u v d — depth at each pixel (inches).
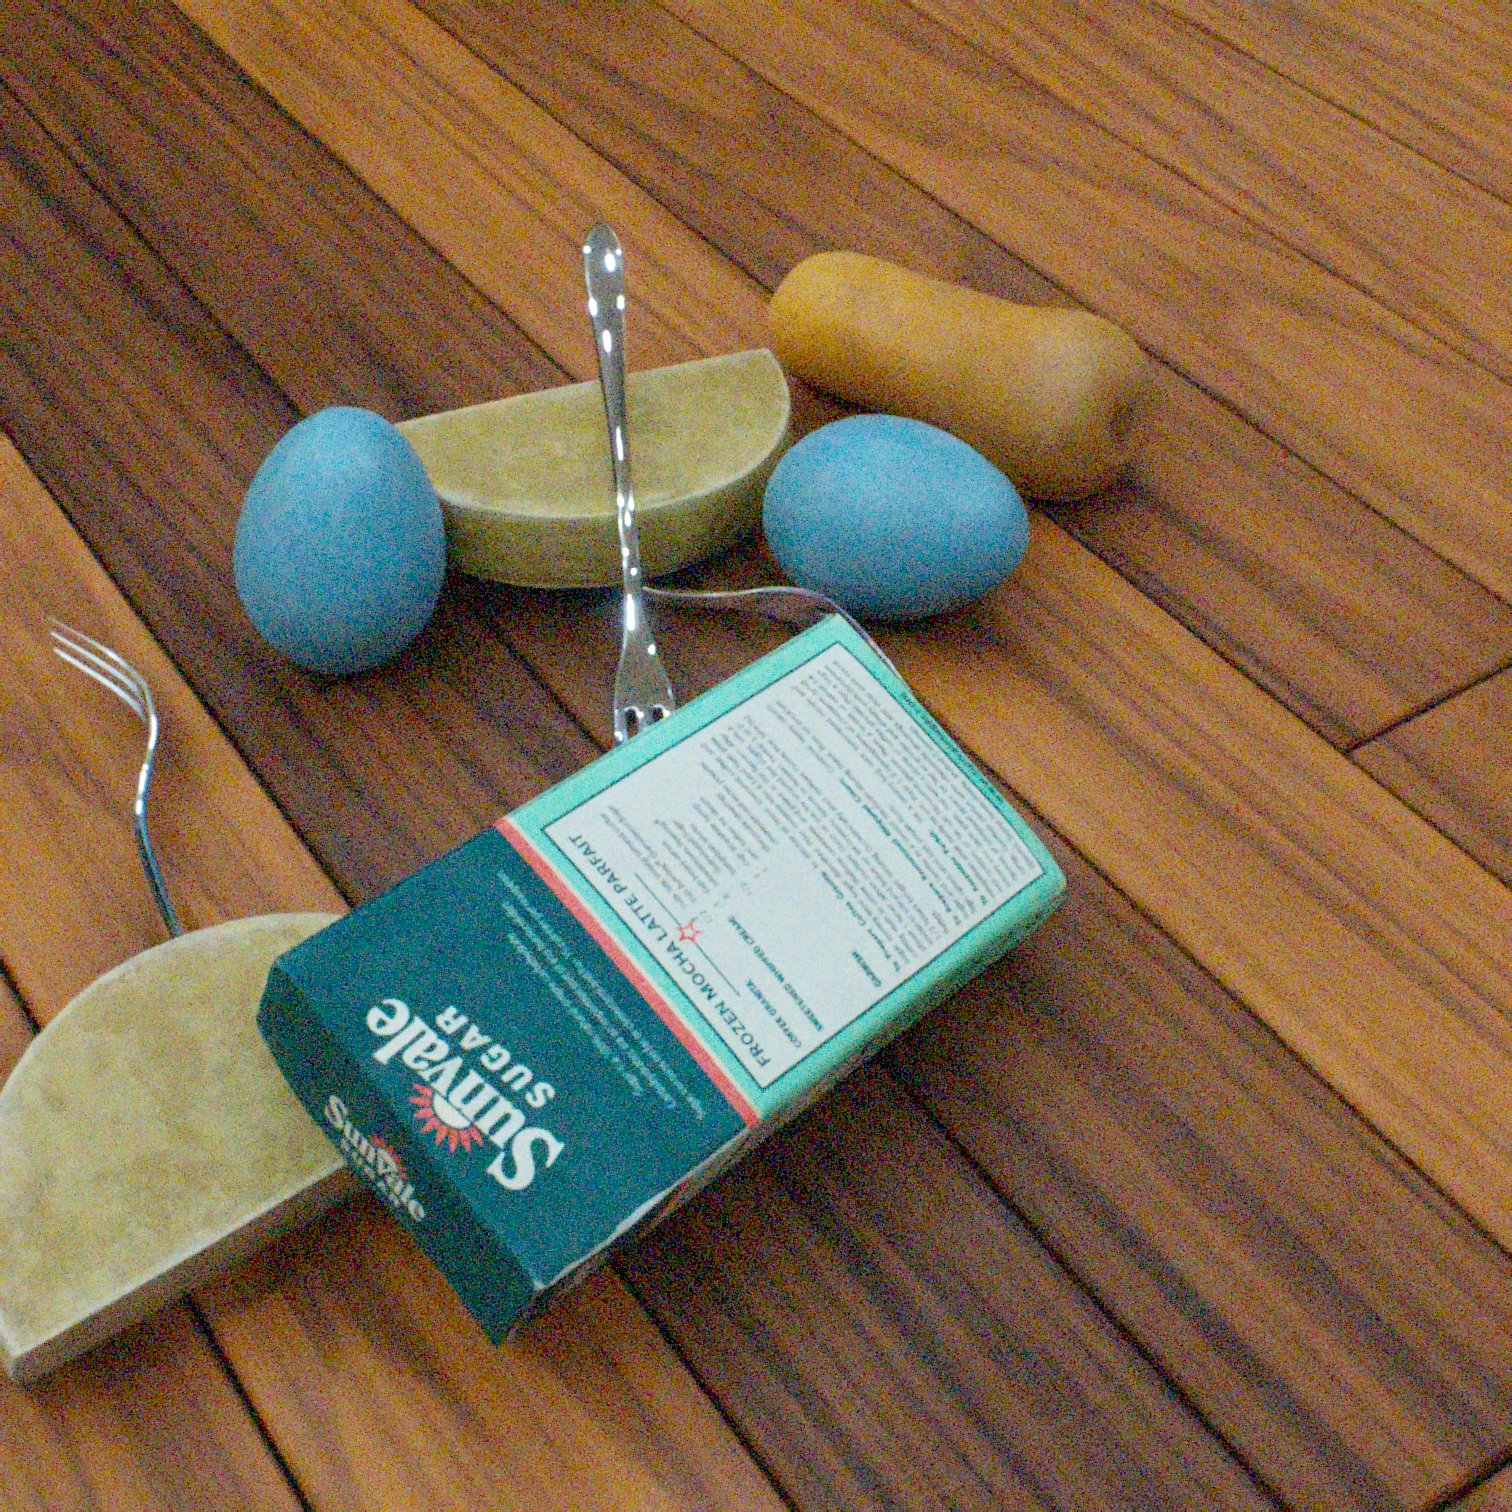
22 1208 19.94
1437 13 38.28
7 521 29.25
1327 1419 19.80
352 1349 20.51
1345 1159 21.74
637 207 34.39
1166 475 29.42
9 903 24.49
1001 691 26.54
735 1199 21.57
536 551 26.91
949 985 22.27
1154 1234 21.18
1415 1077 22.41
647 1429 19.88
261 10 39.29
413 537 25.59
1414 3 38.59
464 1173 19.00
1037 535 28.58
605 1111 19.71
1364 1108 22.18
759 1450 19.75
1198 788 25.33
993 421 27.86
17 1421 20.07
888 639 27.23
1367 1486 19.34
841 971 21.09
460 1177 18.96
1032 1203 21.46
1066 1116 22.17
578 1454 19.72
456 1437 19.86
